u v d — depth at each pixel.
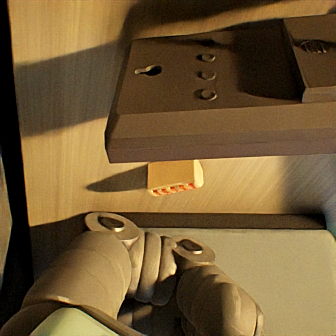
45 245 0.371
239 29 0.182
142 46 0.175
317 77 0.137
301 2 0.171
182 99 0.144
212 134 0.138
